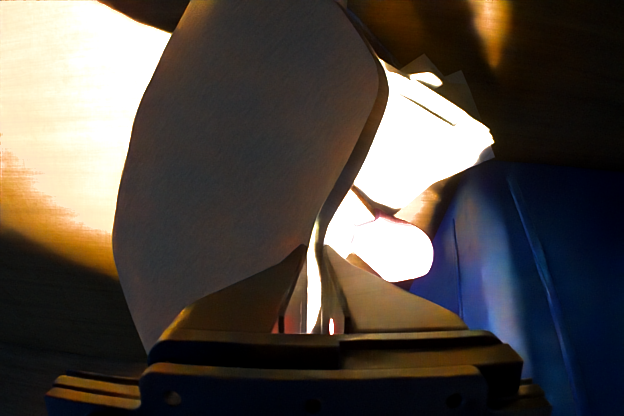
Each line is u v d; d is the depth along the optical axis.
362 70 0.163
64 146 0.444
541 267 0.374
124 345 0.888
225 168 0.205
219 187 0.207
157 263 0.240
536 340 0.330
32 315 0.795
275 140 0.190
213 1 0.203
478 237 0.421
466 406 0.063
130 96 0.399
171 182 0.226
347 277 0.114
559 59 0.366
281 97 0.188
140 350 0.906
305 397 0.062
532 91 0.398
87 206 0.525
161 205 0.232
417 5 0.334
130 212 0.255
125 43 0.353
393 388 0.062
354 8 0.338
